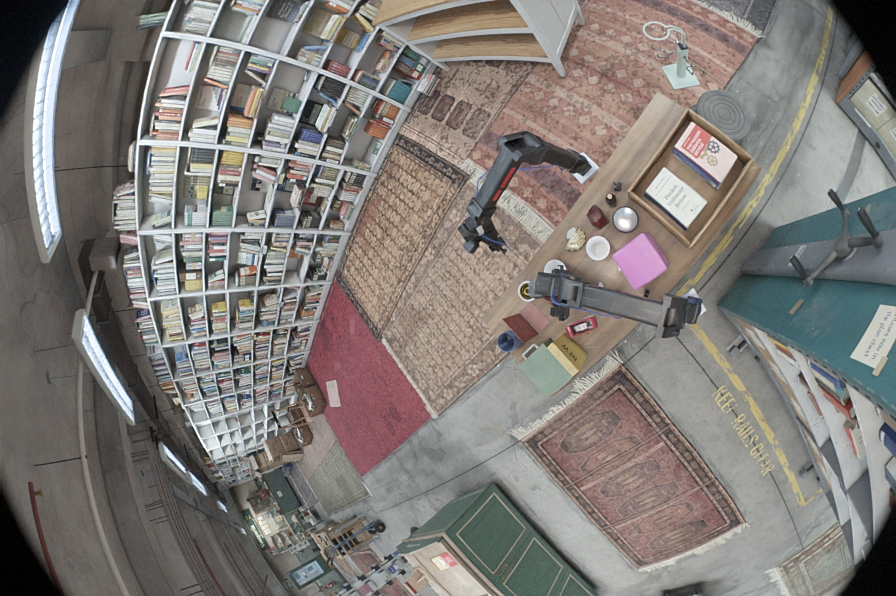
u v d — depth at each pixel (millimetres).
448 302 2316
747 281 866
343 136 2261
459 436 2416
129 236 1245
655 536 1283
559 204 1649
